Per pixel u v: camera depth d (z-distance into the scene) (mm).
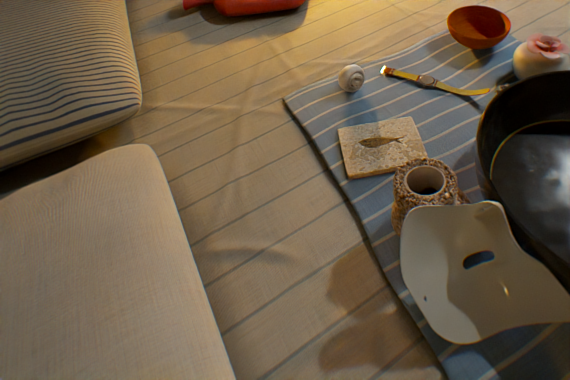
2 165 617
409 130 636
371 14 944
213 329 383
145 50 924
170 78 833
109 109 653
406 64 780
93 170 513
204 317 385
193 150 673
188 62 870
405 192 452
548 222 498
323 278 488
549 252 395
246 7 963
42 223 443
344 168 605
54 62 696
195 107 752
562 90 608
